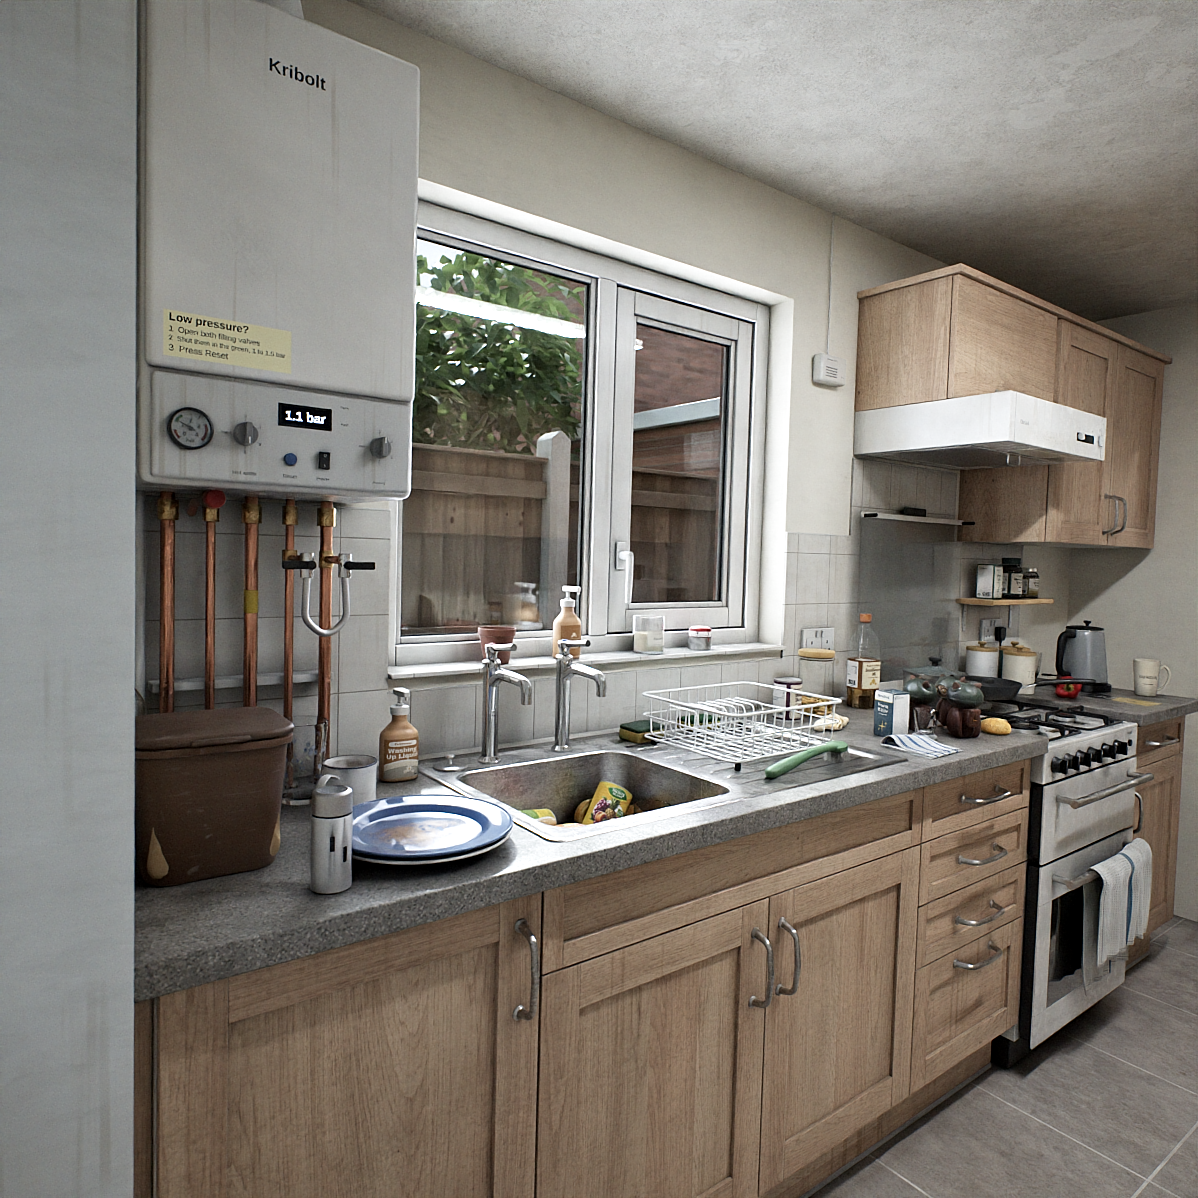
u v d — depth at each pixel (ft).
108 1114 2.247
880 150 6.651
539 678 6.122
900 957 5.823
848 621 8.349
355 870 3.601
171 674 4.398
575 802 5.713
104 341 2.147
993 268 9.242
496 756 5.464
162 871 3.354
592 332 6.645
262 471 3.943
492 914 3.739
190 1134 3.000
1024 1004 7.002
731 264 7.111
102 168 2.124
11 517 2.046
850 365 8.194
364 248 4.181
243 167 3.815
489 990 3.780
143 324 3.653
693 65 5.567
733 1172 4.849
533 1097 3.932
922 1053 6.073
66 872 2.157
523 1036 3.878
